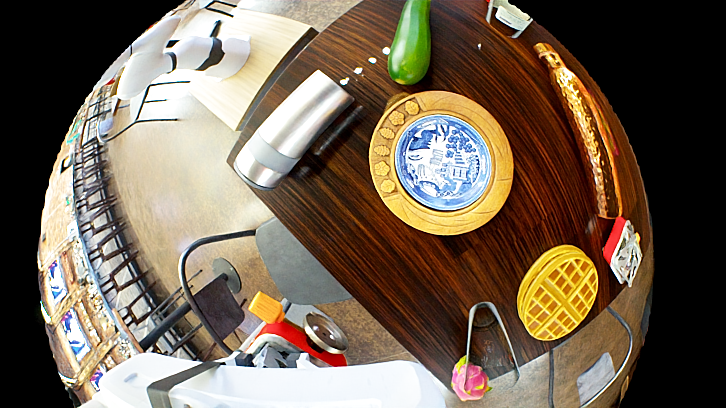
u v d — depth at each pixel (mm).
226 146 1209
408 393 80
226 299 746
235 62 389
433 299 371
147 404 55
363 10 170
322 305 1541
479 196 250
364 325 1499
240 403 81
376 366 115
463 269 328
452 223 276
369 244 365
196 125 1196
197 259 1871
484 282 323
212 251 1719
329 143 308
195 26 670
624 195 121
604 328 776
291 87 276
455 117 219
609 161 93
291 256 842
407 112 232
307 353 164
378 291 401
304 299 917
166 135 1331
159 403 51
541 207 236
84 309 2797
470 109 198
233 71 422
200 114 1142
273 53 385
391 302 402
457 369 374
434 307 377
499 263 300
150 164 1574
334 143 305
